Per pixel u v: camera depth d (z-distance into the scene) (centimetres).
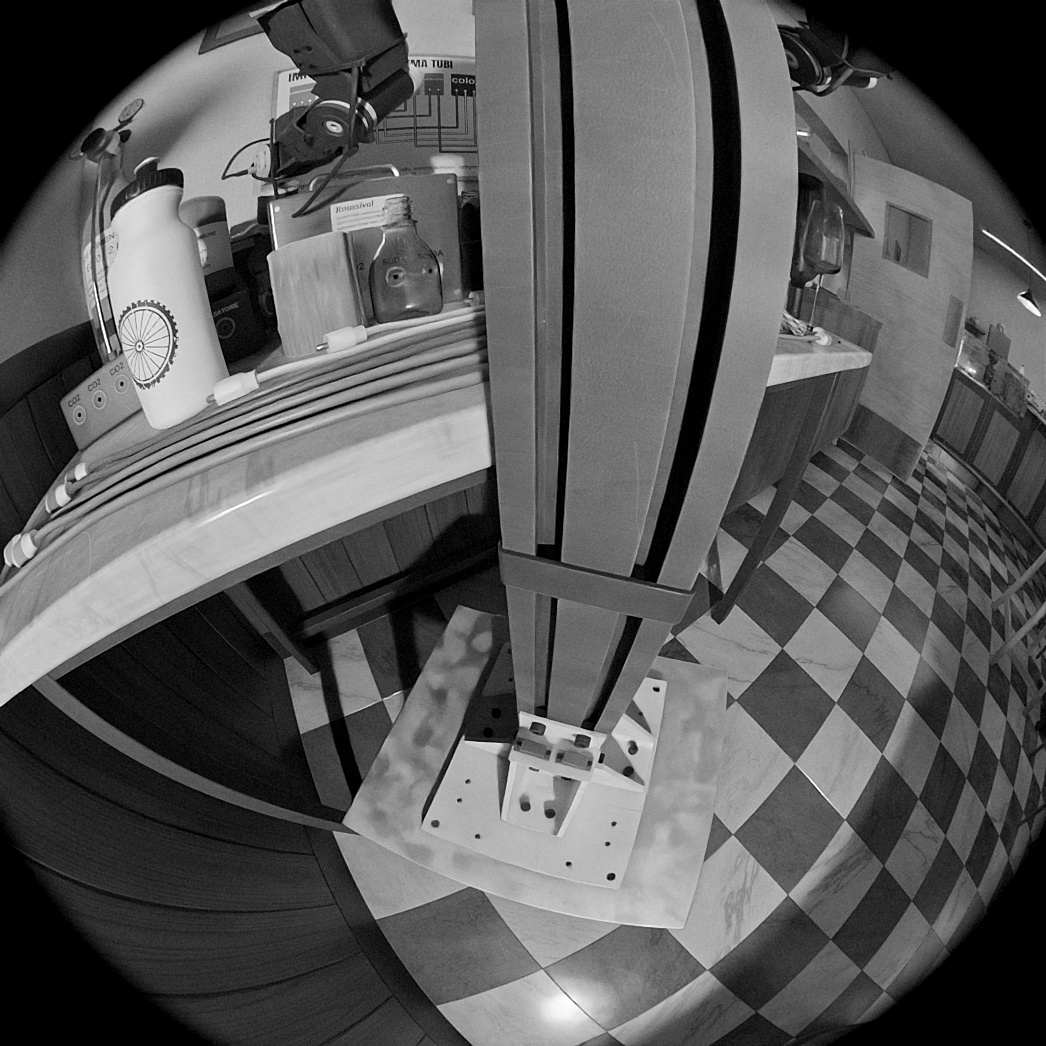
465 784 31.9
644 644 13.1
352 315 24.6
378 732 78.7
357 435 13.0
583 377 7.5
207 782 23.3
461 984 34.2
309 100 21.6
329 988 17.3
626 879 24.5
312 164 21.4
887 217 79.4
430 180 25.9
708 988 27.0
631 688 15.7
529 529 11.1
